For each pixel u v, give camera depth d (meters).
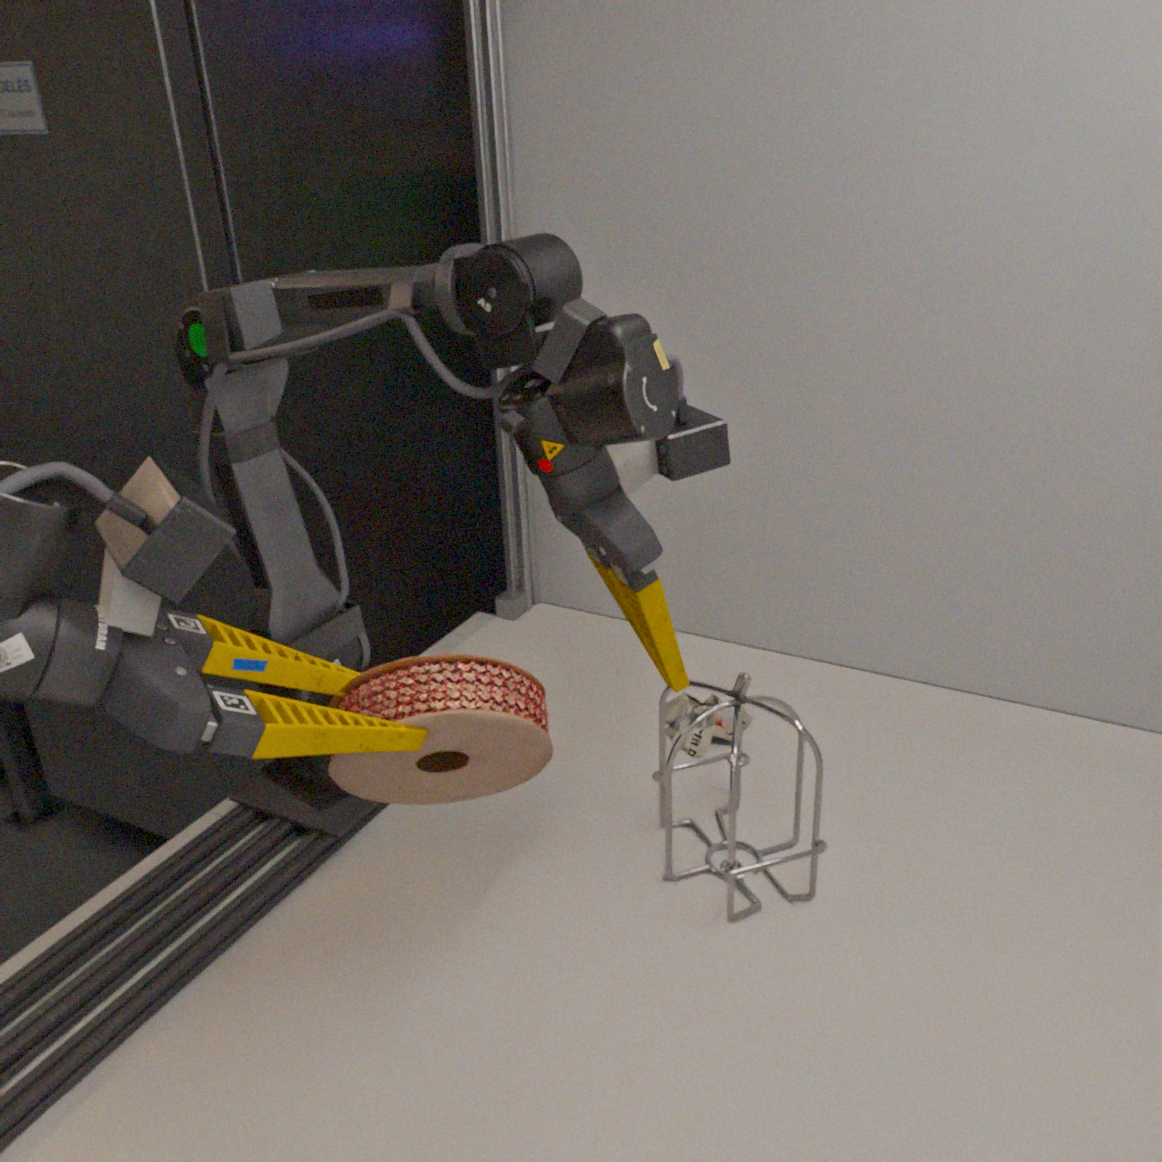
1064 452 0.991
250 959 0.819
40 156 1.549
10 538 0.463
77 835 2.341
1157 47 0.846
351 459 1.825
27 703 2.156
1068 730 1.058
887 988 0.770
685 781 1.003
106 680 0.521
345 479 1.820
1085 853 0.894
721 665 1.198
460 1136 0.676
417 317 1.921
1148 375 0.934
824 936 0.818
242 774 1.903
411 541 2.017
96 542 1.842
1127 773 0.991
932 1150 0.656
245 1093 0.711
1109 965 0.784
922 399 1.034
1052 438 0.991
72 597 1.940
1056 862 0.885
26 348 1.730
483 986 0.786
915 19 0.916
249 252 1.552
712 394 1.137
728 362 1.115
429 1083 0.712
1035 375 0.978
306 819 0.930
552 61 1.083
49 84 1.487
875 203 0.987
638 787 0.998
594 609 1.324
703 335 1.117
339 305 0.732
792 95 0.986
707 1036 0.738
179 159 1.429
